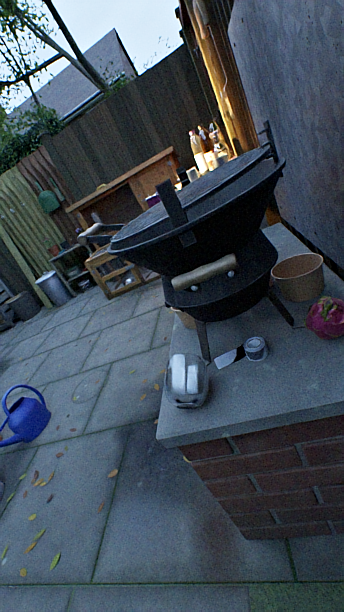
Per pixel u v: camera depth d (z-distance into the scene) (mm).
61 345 2628
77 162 3350
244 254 476
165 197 366
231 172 427
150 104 2965
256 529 684
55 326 3248
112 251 484
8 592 919
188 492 912
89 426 1434
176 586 726
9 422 1518
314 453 506
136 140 3156
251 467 553
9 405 2081
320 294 634
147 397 1407
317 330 476
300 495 583
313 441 499
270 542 709
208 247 428
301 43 429
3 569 996
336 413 428
